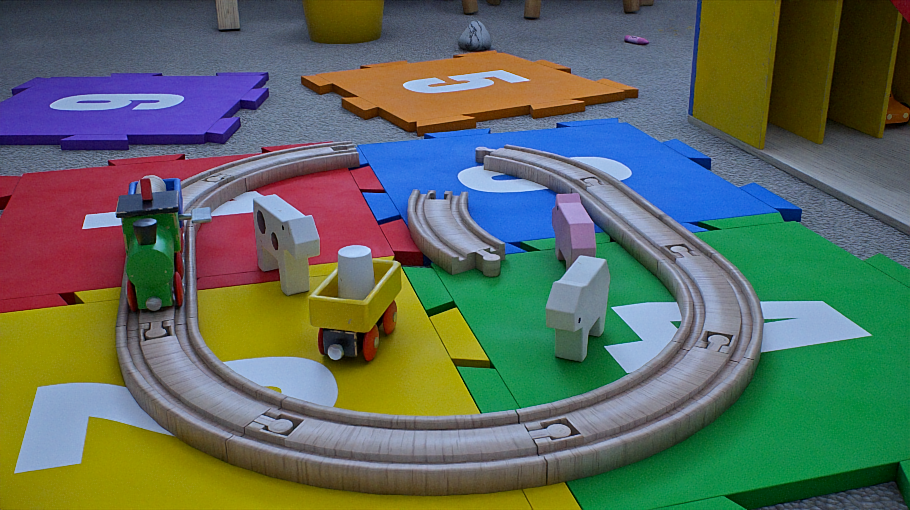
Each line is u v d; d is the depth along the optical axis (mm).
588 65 1291
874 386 481
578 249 589
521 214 721
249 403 451
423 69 1226
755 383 485
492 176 807
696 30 969
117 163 857
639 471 417
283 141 958
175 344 507
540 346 525
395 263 535
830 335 532
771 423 451
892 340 526
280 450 415
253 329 549
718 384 469
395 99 1074
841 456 425
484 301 580
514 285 601
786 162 845
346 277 507
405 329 546
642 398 451
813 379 488
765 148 887
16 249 668
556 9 1777
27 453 435
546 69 1217
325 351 505
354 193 771
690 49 1391
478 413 463
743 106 900
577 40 1470
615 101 1098
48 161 904
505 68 1225
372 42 1476
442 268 627
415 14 1740
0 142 958
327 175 816
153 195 580
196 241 678
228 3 1577
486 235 649
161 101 1078
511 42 1461
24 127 981
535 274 617
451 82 1152
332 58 1360
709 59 951
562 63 1306
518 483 405
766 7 845
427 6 1833
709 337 507
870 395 473
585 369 501
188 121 994
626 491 404
